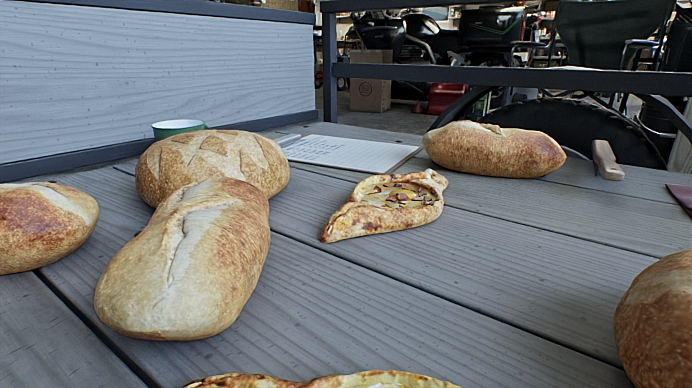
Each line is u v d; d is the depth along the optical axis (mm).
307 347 275
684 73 652
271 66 969
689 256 244
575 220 485
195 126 648
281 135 957
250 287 297
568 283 353
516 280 357
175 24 752
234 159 470
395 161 721
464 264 383
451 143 651
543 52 8512
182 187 387
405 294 336
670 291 219
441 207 491
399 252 405
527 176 631
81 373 252
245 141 510
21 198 351
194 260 255
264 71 954
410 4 893
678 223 478
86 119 665
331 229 425
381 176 563
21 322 299
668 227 467
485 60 3900
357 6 978
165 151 477
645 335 216
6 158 589
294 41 1013
